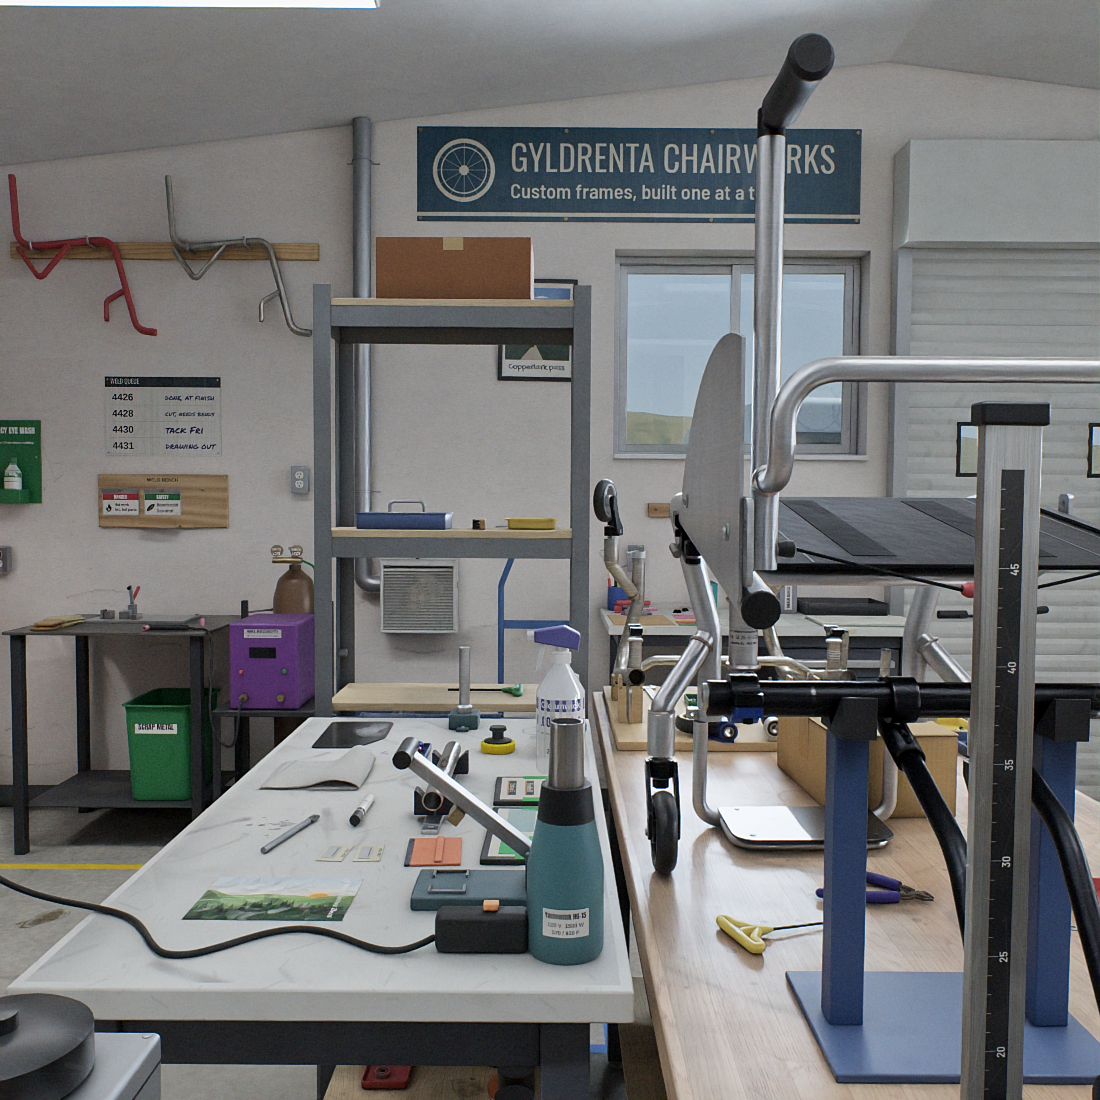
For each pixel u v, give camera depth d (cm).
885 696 87.0
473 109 428.7
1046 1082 81.0
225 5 272.7
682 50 394.4
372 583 431.9
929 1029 87.9
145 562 439.5
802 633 375.8
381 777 169.3
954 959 103.2
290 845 135.8
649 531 438.9
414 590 428.0
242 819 146.7
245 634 377.7
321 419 218.0
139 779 391.9
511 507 438.4
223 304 434.1
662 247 432.9
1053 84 429.6
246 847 134.9
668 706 129.2
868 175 431.5
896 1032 87.4
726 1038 87.7
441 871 121.9
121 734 443.2
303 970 99.8
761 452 78.6
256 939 106.8
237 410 436.3
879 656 381.7
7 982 283.9
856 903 87.9
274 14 331.1
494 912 103.9
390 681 442.1
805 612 415.4
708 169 431.1
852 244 432.9
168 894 118.8
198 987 96.2
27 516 438.5
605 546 238.5
